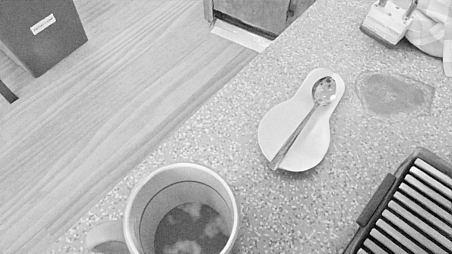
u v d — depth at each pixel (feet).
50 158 4.379
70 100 4.853
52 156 4.394
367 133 1.205
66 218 3.980
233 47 5.402
